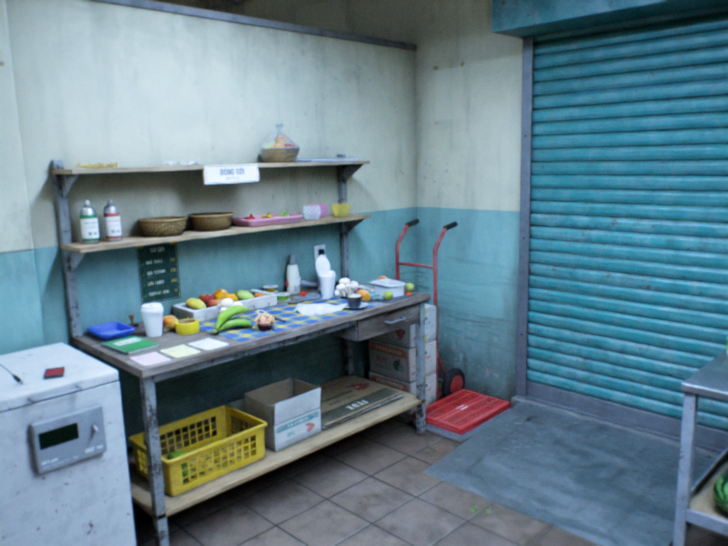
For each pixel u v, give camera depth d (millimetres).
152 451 2438
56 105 2676
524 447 3363
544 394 3853
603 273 3485
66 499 2240
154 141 3006
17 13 2532
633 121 3247
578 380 3689
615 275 3436
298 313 3135
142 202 2997
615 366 3516
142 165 2977
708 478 2627
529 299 3850
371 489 3076
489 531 2710
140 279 3028
